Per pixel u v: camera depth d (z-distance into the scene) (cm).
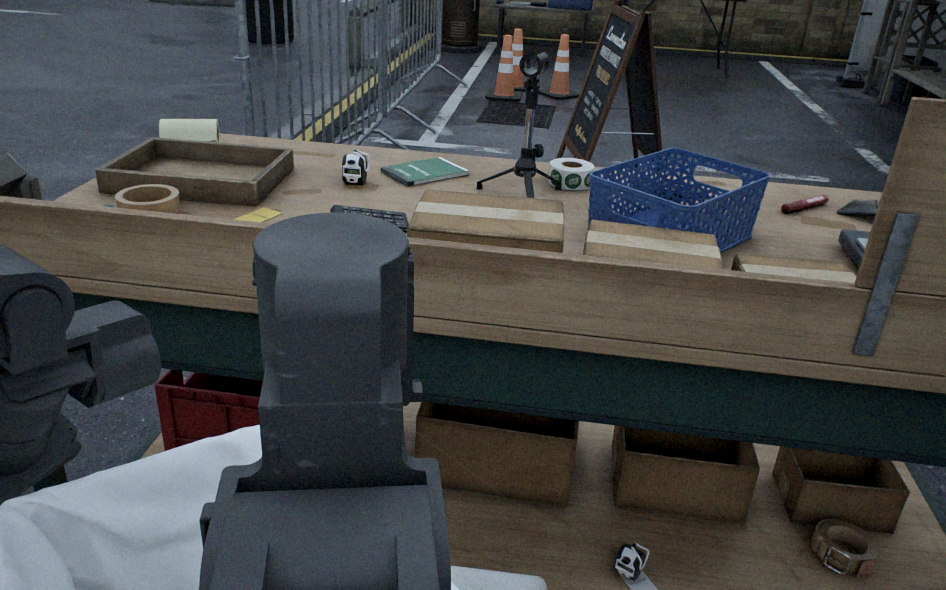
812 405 105.4
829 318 95.8
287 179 152.6
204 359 118.0
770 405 106.4
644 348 101.6
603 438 176.4
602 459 169.7
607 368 107.8
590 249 108.1
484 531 148.8
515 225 109.6
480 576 77.7
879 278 92.2
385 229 29.8
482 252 99.1
